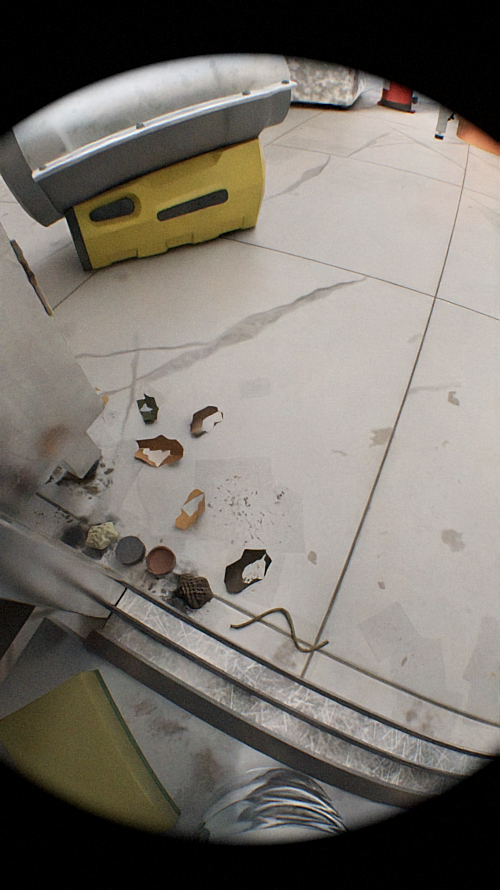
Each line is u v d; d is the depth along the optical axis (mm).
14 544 132
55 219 536
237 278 613
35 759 165
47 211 499
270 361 510
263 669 227
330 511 394
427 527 382
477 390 478
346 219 721
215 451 436
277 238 680
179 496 407
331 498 402
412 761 190
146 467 427
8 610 234
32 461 285
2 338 216
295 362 508
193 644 236
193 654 227
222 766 189
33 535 146
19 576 141
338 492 406
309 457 429
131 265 644
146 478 419
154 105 427
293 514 393
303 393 479
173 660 231
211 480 416
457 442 436
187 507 400
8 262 197
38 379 258
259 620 339
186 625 242
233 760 191
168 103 431
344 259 640
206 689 221
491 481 408
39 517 396
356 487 408
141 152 483
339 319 554
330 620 338
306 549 374
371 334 536
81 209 529
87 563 193
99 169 478
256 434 448
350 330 540
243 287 599
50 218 522
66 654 221
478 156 1019
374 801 174
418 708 294
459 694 297
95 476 422
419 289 594
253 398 477
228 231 672
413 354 514
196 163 540
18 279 209
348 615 339
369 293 587
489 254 662
